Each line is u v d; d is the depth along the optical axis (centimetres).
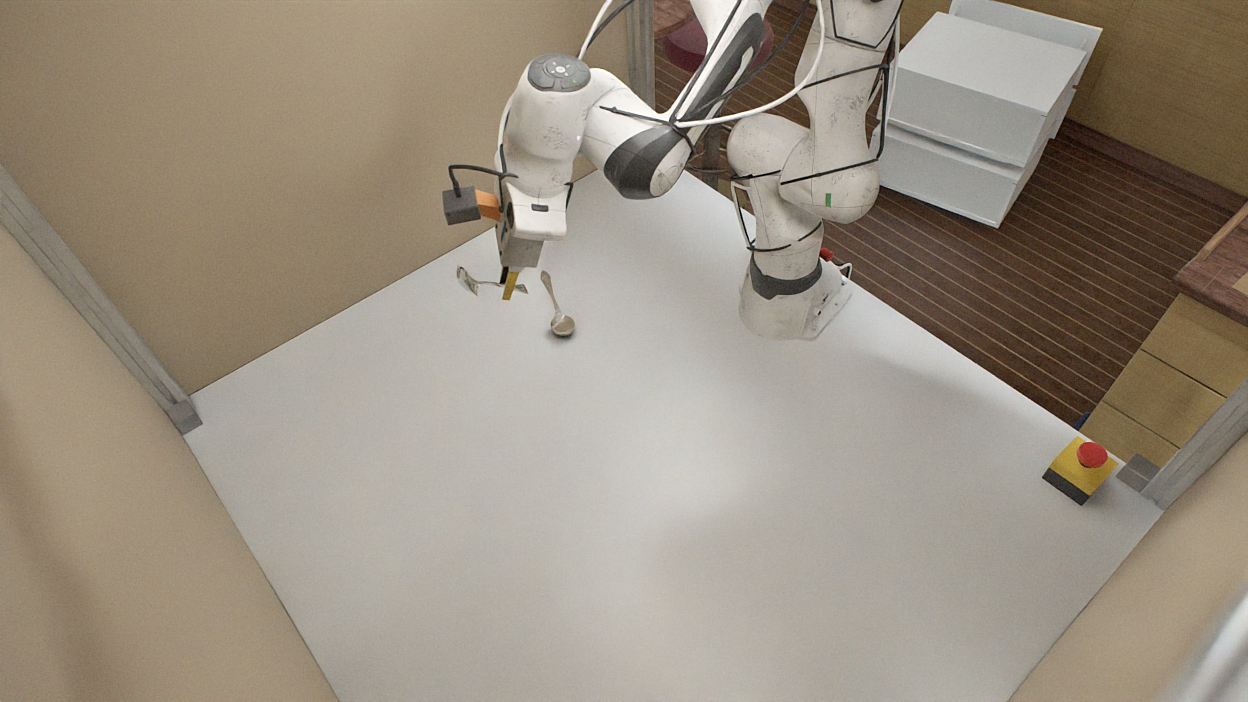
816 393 135.9
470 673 108.3
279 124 122.5
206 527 96.9
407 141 139.7
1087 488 117.7
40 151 103.4
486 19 135.9
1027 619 110.2
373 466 129.8
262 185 126.5
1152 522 118.7
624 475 127.0
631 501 124.0
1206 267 142.7
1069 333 244.9
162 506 79.9
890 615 111.2
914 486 123.9
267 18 112.3
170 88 109.3
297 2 113.7
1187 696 13.7
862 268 266.0
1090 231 273.2
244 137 120.1
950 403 133.6
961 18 268.6
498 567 117.9
